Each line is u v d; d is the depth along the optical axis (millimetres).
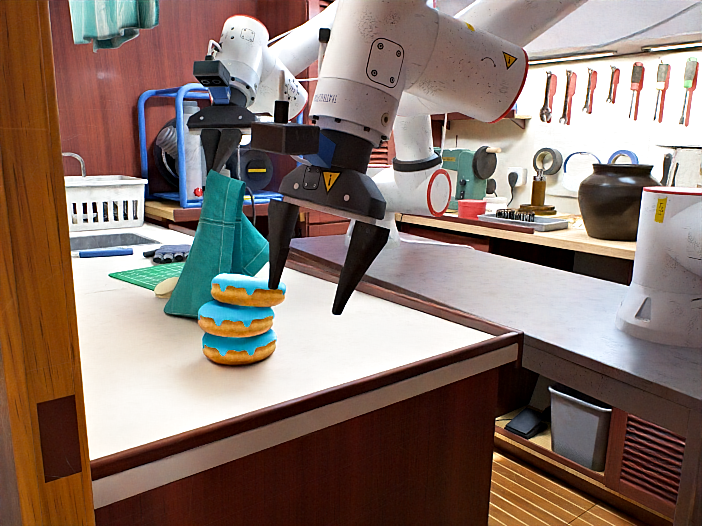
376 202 514
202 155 2003
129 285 1124
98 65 1962
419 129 1348
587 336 848
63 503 404
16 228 357
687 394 658
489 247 2128
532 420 2228
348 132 518
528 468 2160
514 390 2390
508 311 968
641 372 717
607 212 1799
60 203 373
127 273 1211
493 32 649
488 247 2126
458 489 801
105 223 1791
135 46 2024
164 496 523
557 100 2472
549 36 2154
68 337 387
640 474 1781
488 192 2560
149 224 1921
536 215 2343
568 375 801
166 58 2096
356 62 506
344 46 511
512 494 1999
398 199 1432
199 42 2160
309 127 481
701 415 646
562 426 2038
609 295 1080
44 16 350
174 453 522
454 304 1006
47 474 393
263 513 597
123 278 1167
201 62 866
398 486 721
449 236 2269
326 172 539
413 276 1210
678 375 709
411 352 788
